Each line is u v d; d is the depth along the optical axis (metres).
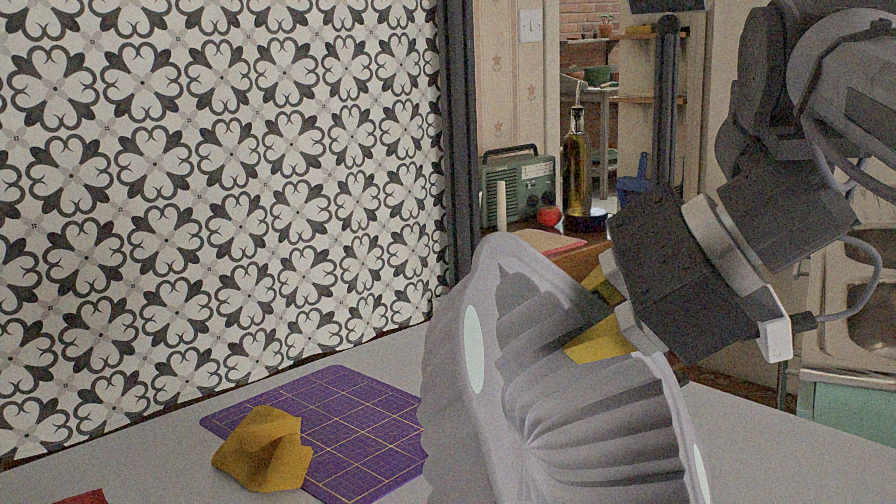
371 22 1.085
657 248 0.438
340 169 1.084
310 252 1.092
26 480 0.832
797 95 0.356
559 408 0.533
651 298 0.417
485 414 0.331
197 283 0.978
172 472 0.833
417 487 0.782
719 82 2.642
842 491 0.744
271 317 1.059
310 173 1.063
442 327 0.404
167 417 0.958
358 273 1.140
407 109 1.150
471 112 1.172
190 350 0.991
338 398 0.981
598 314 0.476
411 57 1.143
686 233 0.430
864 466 0.784
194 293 0.978
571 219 1.724
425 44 1.165
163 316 0.962
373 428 0.900
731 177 0.464
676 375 0.979
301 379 1.042
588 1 6.243
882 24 0.318
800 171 0.403
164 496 0.789
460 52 1.136
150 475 0.829
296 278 1.087
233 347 1.025
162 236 0.941
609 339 0.454
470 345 0.342
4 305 0.834
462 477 0.356
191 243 0.963
